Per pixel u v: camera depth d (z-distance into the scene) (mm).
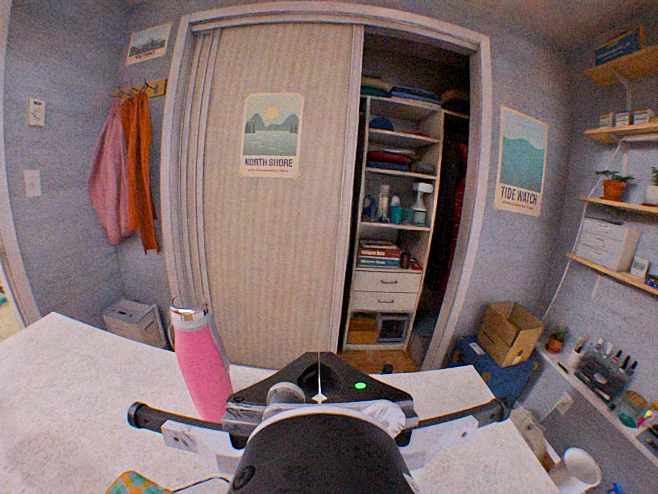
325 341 1265
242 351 1289
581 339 745
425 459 61
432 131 1375
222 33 839
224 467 56
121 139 794
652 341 435
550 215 1054
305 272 1158
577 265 916
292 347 1276
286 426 55
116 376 304
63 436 159
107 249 1005
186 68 885
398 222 1449
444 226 1376
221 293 1187
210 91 921
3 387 164
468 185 1083
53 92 503
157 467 183
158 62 827
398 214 1432
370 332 1603
